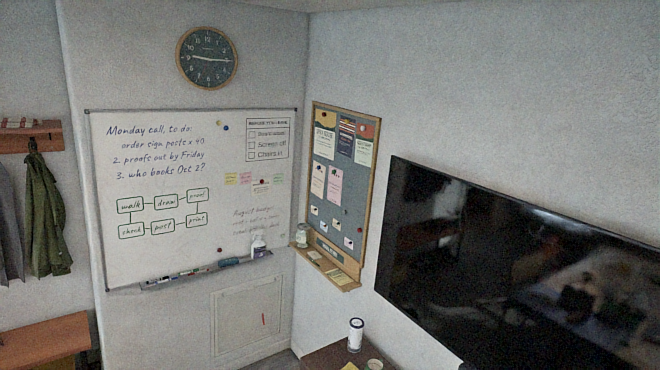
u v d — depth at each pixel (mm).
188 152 2091
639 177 1054
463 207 1426
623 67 1056
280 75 2284
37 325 2405
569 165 1193
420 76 1636
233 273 2506
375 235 2003
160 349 2365
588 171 1153
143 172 1988
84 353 2307
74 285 2518
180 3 1871
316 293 2584
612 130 1092
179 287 2314
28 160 2110
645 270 994
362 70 1940
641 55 1022
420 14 1600
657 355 996
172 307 2327
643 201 1053
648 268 988
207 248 2329
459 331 1509
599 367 1110
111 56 1774
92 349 2710
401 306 1769
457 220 1455
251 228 2467
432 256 1578
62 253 2258
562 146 1204
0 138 2071
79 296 2555
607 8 1071
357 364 1945
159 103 1948
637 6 1018
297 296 2821
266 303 2742
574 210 1197
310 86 2356
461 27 1449
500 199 1300
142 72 1864
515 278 1288
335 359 1965
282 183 2501
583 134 1152
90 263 2445
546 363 1236
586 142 1148
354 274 2166
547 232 1184
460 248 1458
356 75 1983
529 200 1309
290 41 2257
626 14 1039
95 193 1887
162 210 2103
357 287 2132
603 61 1092
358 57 1954
